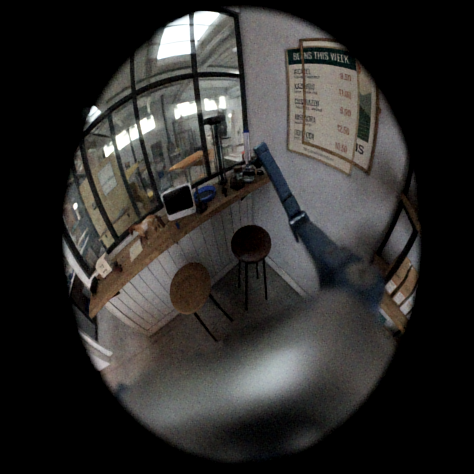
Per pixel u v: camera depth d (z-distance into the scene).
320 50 0.193
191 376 0.058
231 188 0.885
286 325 0.080
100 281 0.405
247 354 0.069
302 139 0.639
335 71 0.225
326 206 0.717
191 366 0.070
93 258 1.660
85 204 0.657
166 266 0.956
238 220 1.386
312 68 0.313
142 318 0.907
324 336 0.056
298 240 0.537
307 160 0.699
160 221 0.596
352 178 0.480
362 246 0.546
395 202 0.252
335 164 0.533
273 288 1.440
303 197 0.858
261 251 0.864
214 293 1.467
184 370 0.065
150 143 4.543
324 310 0.074
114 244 0.553
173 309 1.207
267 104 0.706
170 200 0.646
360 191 0.461
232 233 1.405
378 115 0.162
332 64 0.208
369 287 0.110
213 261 1.371
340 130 0.410
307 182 0.775
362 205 0.476
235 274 1.622
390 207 0.294
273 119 0.744
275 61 0.440
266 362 0.058
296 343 0.062
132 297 0.760
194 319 1.255
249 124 0.941
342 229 0.661
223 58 2.282
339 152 0.478
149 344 0.977
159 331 1.115
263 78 0.589
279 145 0.824
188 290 0.715
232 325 1.206
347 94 0.258
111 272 0.460
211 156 2.483
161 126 4.541
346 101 0.287
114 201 1.125
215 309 1.334
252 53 0.487
